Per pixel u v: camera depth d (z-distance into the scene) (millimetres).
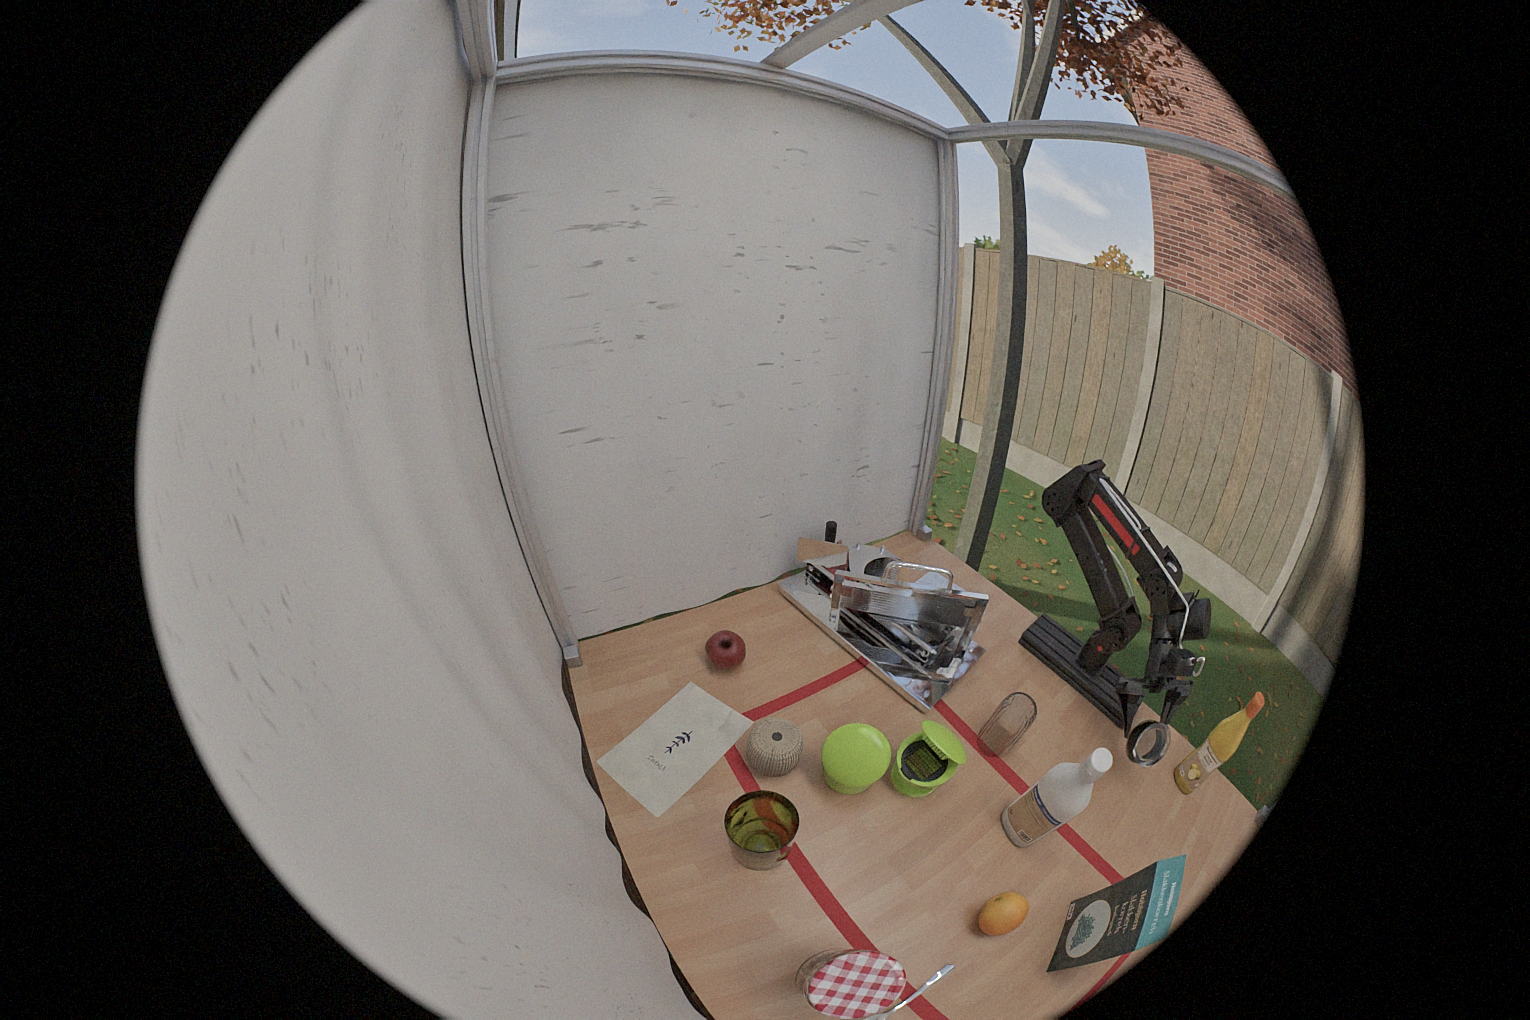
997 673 605
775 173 525
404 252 202
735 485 740
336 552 106
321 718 62
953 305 746
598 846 308
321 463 100
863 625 716
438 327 304
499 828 157
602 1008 70
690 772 492
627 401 590
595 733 539
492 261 415
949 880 303
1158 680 348
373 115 84
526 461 550
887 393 811
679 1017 120
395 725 113
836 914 290
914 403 853
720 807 444
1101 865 219
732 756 518
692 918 290
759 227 556
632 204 467
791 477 792
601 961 119
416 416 246
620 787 461
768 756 456
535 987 52
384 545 155
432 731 143
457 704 175
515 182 379
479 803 153
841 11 239
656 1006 115
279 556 70
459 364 391
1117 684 392
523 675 388
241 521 50
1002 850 320
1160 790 271
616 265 499
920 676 602
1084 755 408
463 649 232
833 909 298
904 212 648
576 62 297
